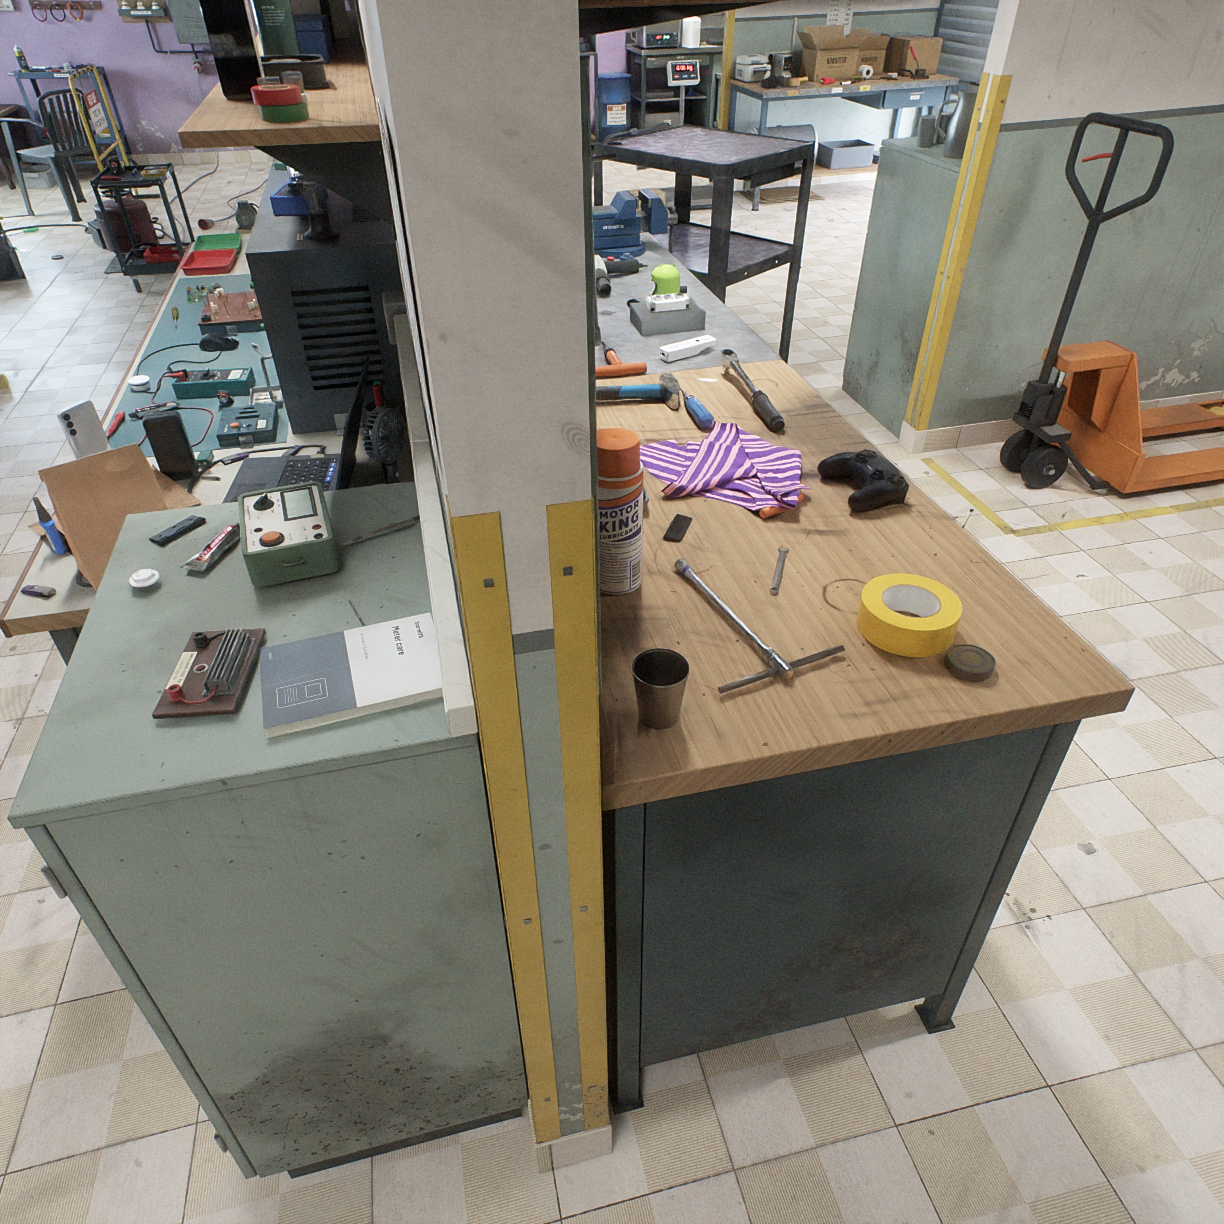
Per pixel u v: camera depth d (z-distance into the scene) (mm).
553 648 836
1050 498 3305
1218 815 2116
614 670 1201
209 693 1006
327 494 1400
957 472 3478
